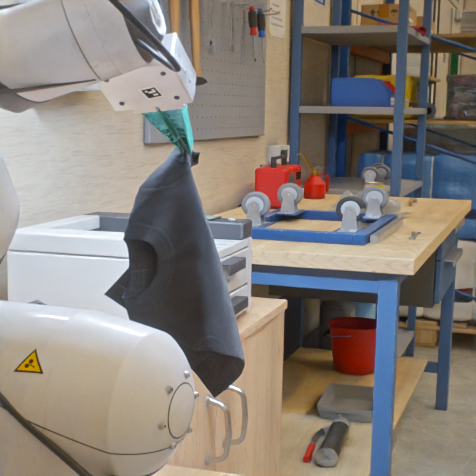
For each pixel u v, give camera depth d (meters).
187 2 2.530
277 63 3.447
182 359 0.517
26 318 0.514
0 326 0.510
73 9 0.788
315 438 2.621
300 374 3.291
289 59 3.597
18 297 1.697
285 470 2.411
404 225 2.646
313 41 3.928
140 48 0.804
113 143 2.205
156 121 1.090
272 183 3.013
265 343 1.976
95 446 0.474
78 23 0.786
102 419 0.470
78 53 0.795
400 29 3.438
